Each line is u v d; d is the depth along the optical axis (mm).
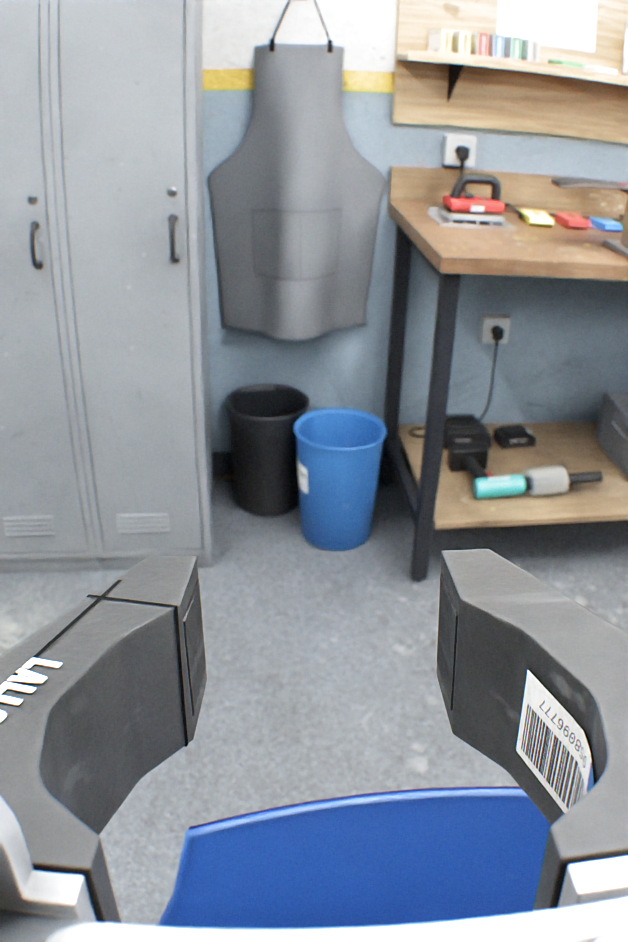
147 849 1384
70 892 63
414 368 2436
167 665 120
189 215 1662
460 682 124
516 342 2424
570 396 2542
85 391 1846
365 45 1927
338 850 616
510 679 114
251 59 1919
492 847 628
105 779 106
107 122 1536
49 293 1713
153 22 1437
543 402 2544
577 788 95
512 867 639
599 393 2548
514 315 2377
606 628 108
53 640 108
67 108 1508
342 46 1924
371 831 613
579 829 69
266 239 2086
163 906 1277
